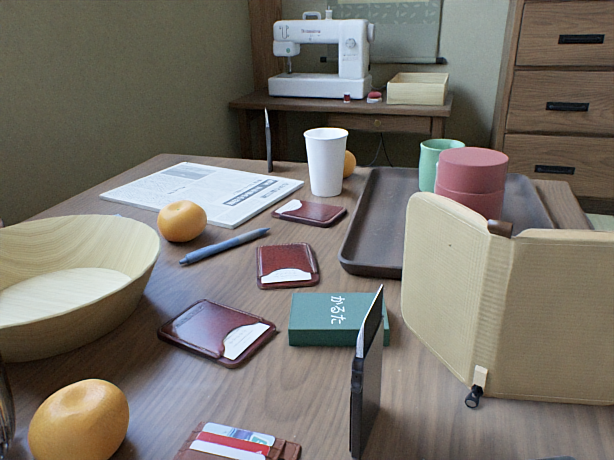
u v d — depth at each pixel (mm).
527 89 1548
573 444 347
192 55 1632
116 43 1278
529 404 381
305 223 696
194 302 508
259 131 2210
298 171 917
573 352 360
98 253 582
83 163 1210
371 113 1726
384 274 550
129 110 1355
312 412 378
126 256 568
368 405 337
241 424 369
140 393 401
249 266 589
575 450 342
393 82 1832
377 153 2172
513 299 348
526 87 1546
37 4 1038
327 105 1767
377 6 1949
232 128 1972
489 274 350
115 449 335
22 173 1045
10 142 1010
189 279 565
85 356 444
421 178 752
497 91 1901
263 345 453
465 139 2073
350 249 606
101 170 1273
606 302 340
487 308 360
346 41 1771
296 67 2151
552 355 364
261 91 2077
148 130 1446
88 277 564
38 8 1041
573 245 325
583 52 1464
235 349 439
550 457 319
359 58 1794
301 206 737
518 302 348
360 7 1967
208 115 1775
